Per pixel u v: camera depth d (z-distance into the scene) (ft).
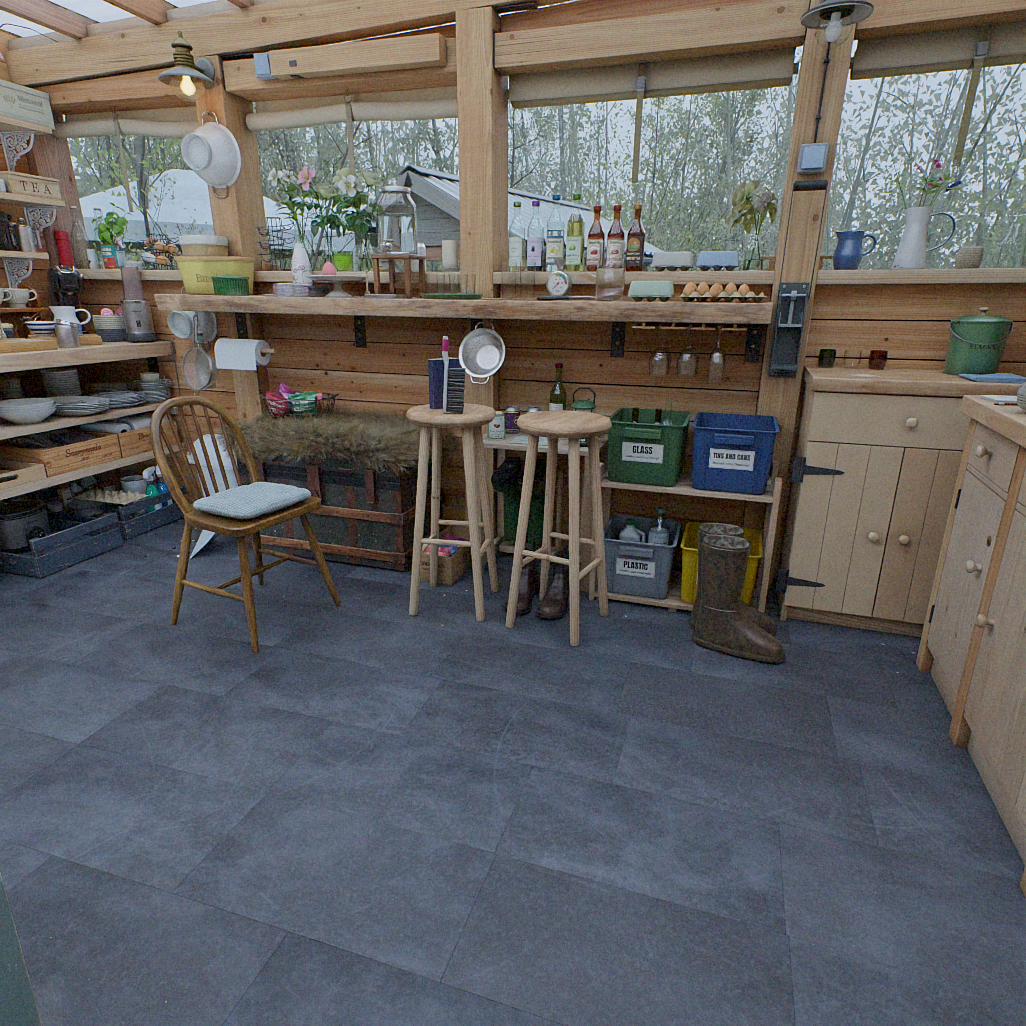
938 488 7.373
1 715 6.501
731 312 7.565
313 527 9.970
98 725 6.348
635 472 8.270
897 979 4.091
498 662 7.424
